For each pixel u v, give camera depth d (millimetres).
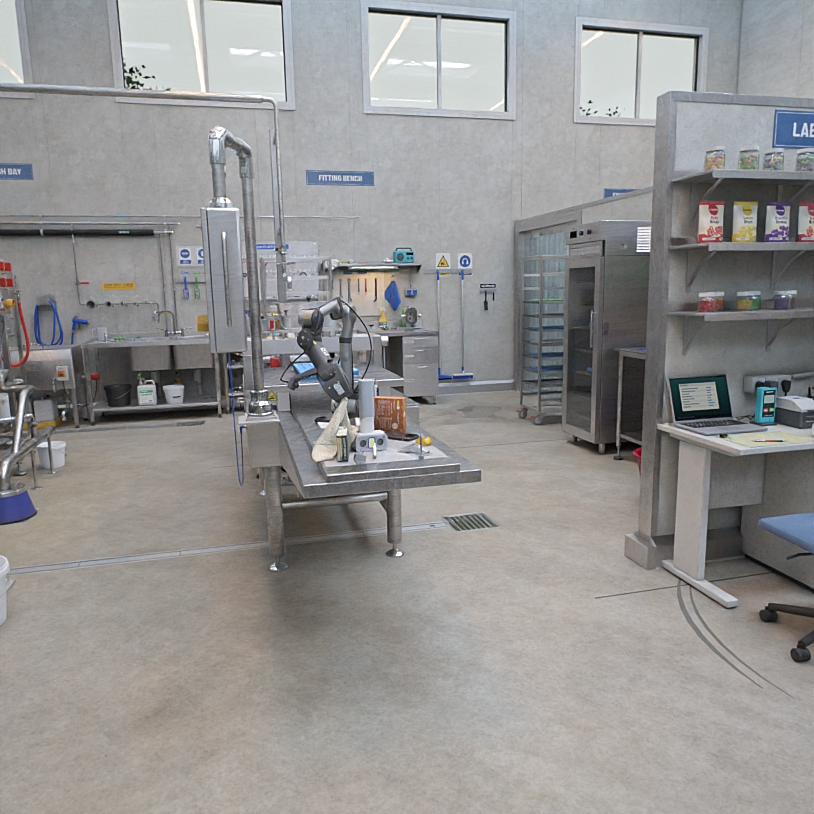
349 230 8282
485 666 2504
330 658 2580
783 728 2123
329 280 6045
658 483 3308
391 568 3400
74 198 7478
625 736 2100
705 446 2971
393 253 8386
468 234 8664
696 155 3069
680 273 3149
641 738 2089
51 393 7749
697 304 3192
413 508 4321
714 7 8988
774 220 3053
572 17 8533
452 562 3458
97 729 2186
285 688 2391
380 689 2373
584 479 4889
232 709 2277
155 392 7430
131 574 3391
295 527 4018
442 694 2337
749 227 3017
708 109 3046
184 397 7953
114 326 7798
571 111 8734
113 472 5346
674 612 2885
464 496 4548
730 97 3059
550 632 2740
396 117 8198
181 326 7980
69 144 7380
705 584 3057
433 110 8282
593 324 5745
